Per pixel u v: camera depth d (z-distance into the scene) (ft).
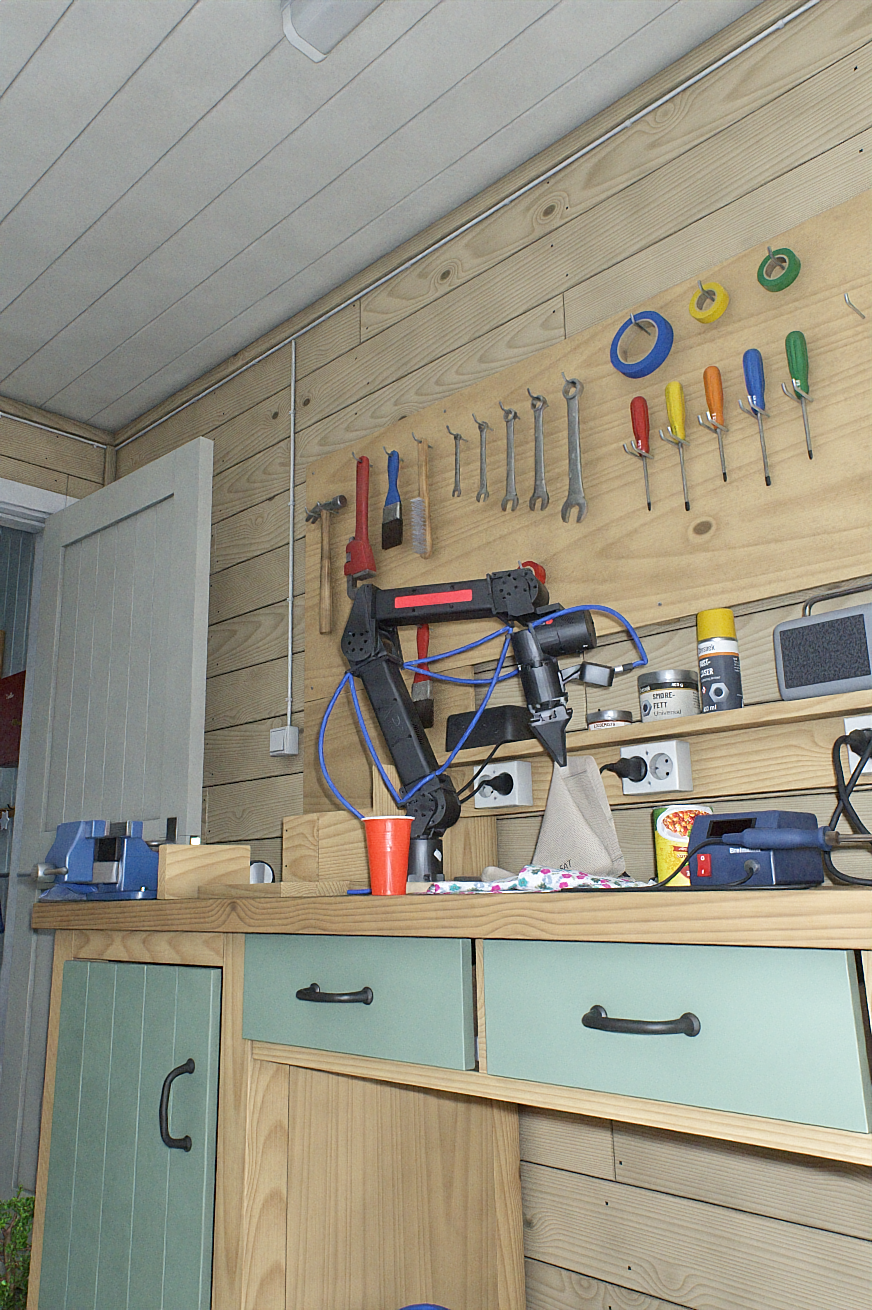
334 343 8.084
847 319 4.909
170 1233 4.563
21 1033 8.540
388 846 4.105
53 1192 5.337
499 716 5.634
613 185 6.238
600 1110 3.187
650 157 6.065
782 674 4.577
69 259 7.698
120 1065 5.076
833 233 5.034
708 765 4.714
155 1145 4.753
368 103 6.242
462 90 6.159
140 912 5.027
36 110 6.261
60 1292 5.131
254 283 8.032
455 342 7.052
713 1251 4.779
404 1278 4.854
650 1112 3.065
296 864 5.543
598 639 5.782
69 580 9.377
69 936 5.766
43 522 10.000
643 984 3.077
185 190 6.971
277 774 7.746
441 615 4.752
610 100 6.267
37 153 6.615
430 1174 5.084
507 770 5.406
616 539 5.680
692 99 5.910
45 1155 5.561
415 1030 3.711
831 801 4.698
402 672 6.773
